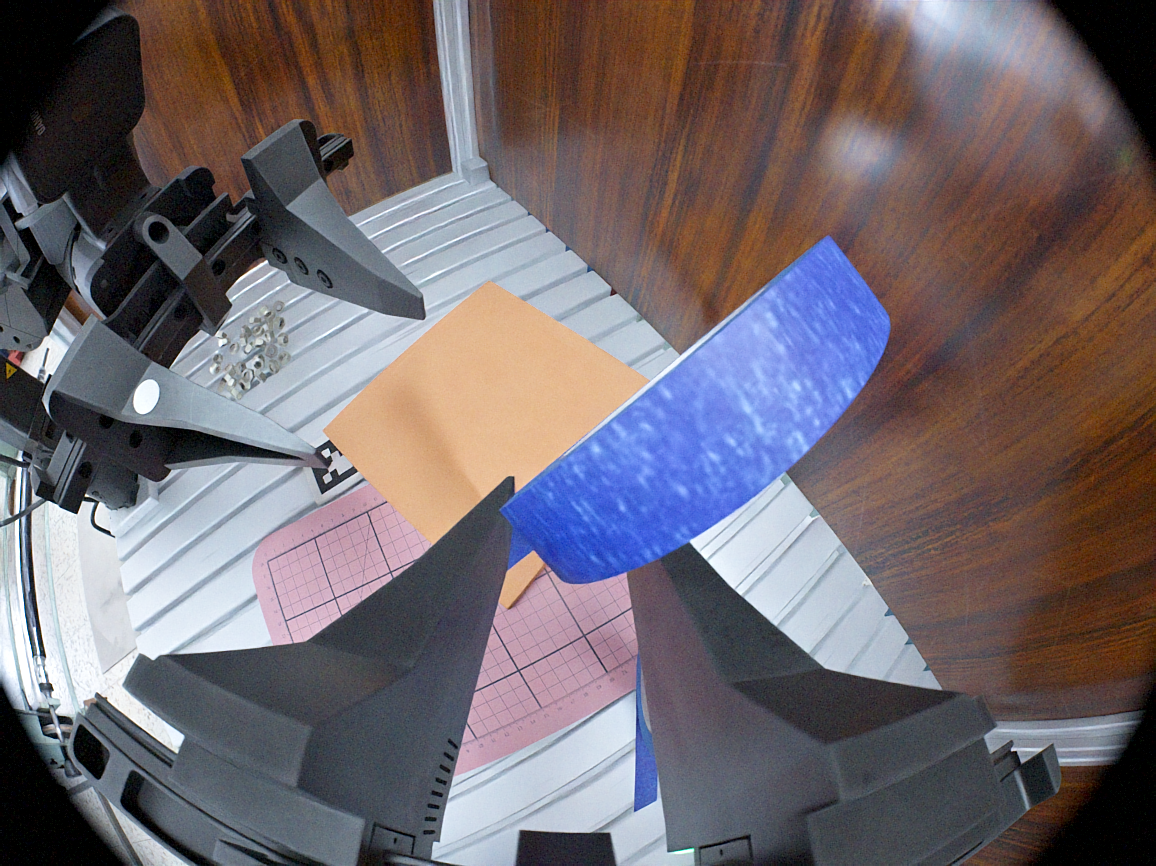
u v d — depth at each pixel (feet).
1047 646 0.423
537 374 1.082
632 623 0.871
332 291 0.403
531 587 0.896
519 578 0.853
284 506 0.930
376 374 1.137
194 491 0.910
